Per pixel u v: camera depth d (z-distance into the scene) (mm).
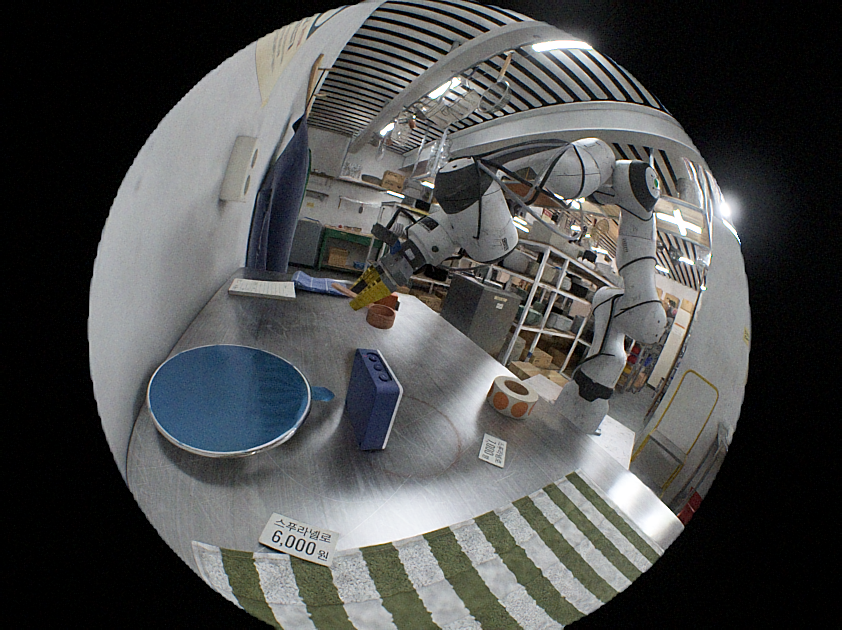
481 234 383
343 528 154
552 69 1154
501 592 120
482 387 435
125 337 132
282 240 916
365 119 3358
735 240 654
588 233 4172
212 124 192
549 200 3015
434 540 160
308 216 4727
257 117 370
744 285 634
